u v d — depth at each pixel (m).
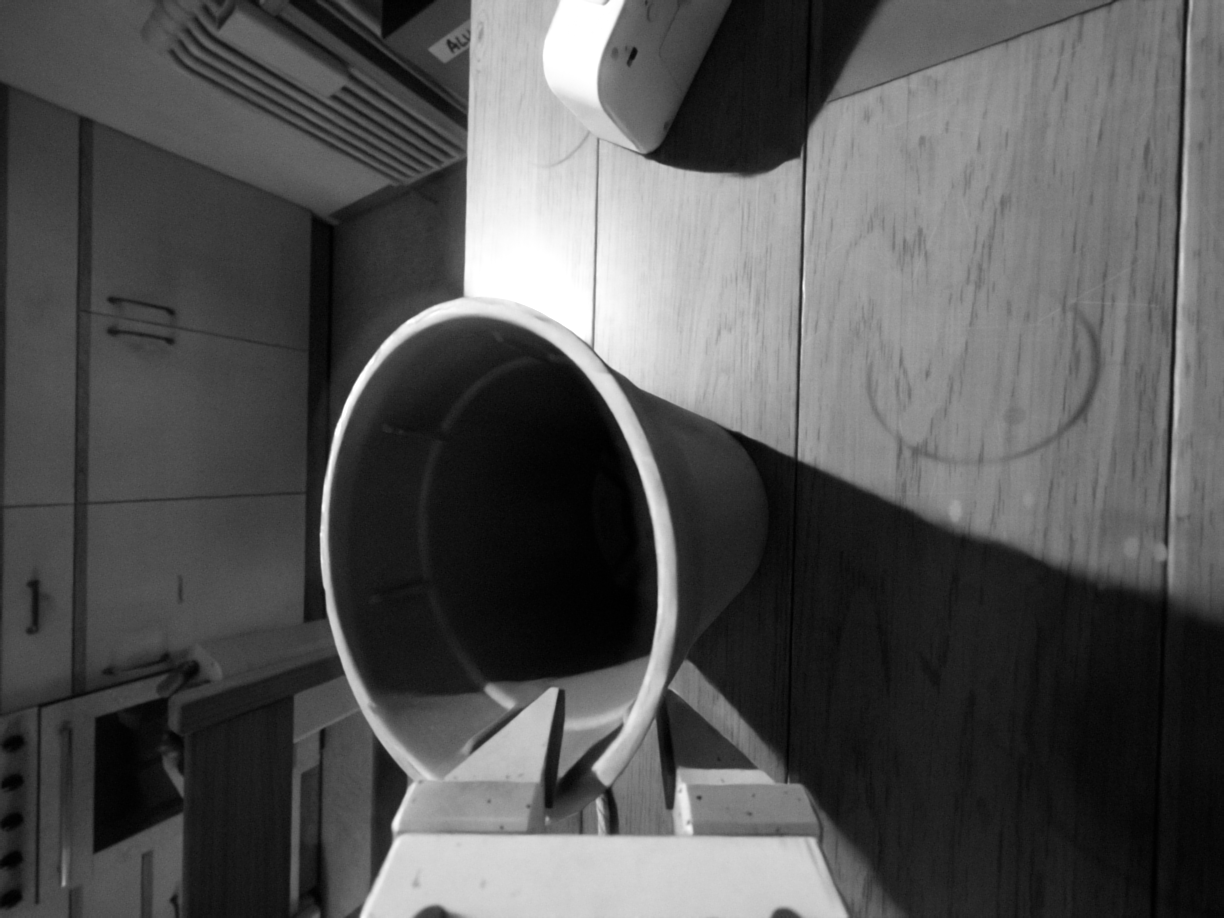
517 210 0.358
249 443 1.693
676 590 0.110
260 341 1.713
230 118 1.339
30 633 1.285
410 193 1.683
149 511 1.480
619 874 0.084
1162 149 0.177
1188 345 0.173
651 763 0.293
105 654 1.408
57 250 1.310
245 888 0.487
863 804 0.230
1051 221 0.194
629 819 0.301
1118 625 0.183
